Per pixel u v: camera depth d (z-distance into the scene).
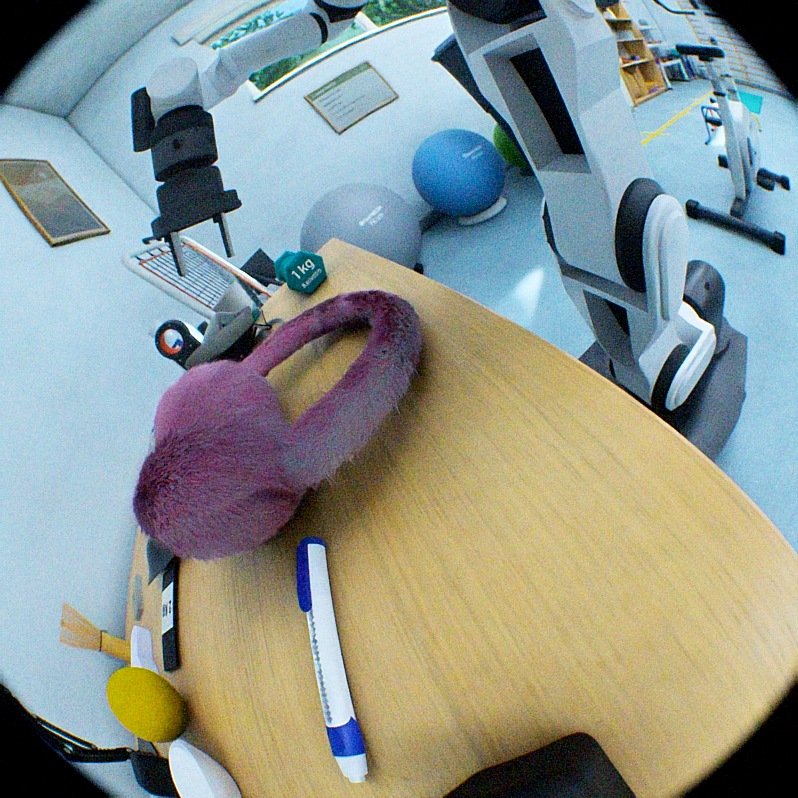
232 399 0.210
